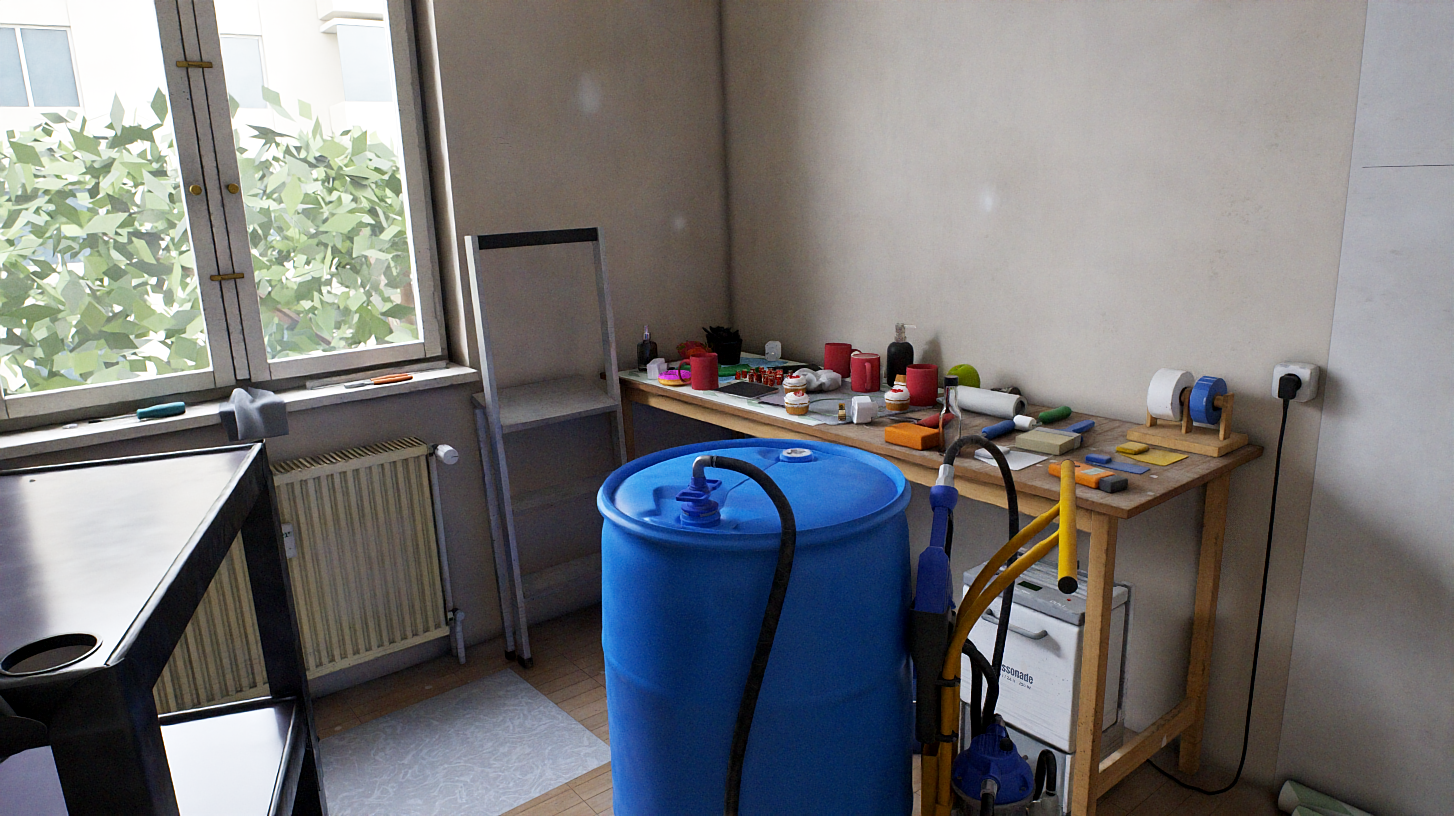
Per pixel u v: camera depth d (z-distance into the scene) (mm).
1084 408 2266
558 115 2772
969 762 1465
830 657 1317
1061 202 2216
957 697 1526
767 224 3073
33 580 819
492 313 2749
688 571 1299
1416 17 1599
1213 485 1970
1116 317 2157
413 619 2620
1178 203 1996
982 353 2479
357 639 2522
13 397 2120
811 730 1330
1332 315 1796
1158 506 2157
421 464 2551
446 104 2560
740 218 3177
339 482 2419
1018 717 2041
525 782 2206
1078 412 2266
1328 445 1839
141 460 1203
